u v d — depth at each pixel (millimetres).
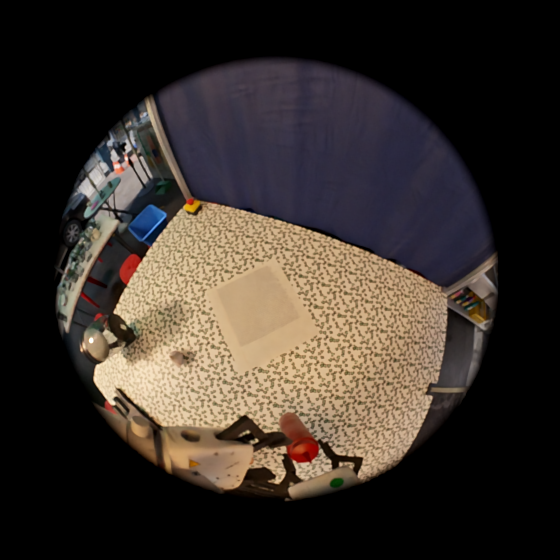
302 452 177
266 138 459
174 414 448
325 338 577
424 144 247
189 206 797
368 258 709
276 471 355
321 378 518
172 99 322
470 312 1158
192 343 572
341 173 481
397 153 323
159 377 508
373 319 597
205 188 785
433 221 430
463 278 488
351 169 449
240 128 443
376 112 245
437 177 293
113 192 1505
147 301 640
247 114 383
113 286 1617
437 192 333
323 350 559
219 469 93
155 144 1758
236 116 401
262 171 593
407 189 406
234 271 692
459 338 1236
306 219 745
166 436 95
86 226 2281
